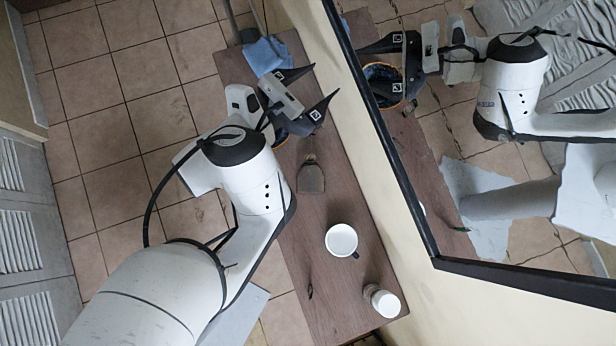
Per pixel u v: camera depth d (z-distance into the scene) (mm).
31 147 1610
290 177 948
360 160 865
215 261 374
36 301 1333
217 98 1814
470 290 520
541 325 380
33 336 1262
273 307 1634
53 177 1687
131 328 283
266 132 596
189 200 1705
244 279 448
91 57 1816
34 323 1277
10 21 1733
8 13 1741
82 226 1652
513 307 422
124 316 287
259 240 496
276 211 532
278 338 1610
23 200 1439
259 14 1760
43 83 1773
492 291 457
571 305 324
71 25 1842
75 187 1684
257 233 506
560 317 345
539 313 376
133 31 1857
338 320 885
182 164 493
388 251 912
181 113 1787
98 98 1775
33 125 1632
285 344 1607
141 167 1722
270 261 1673
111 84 1794
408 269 793
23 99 1627
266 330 1613
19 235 1356
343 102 831
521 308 406
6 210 1336
